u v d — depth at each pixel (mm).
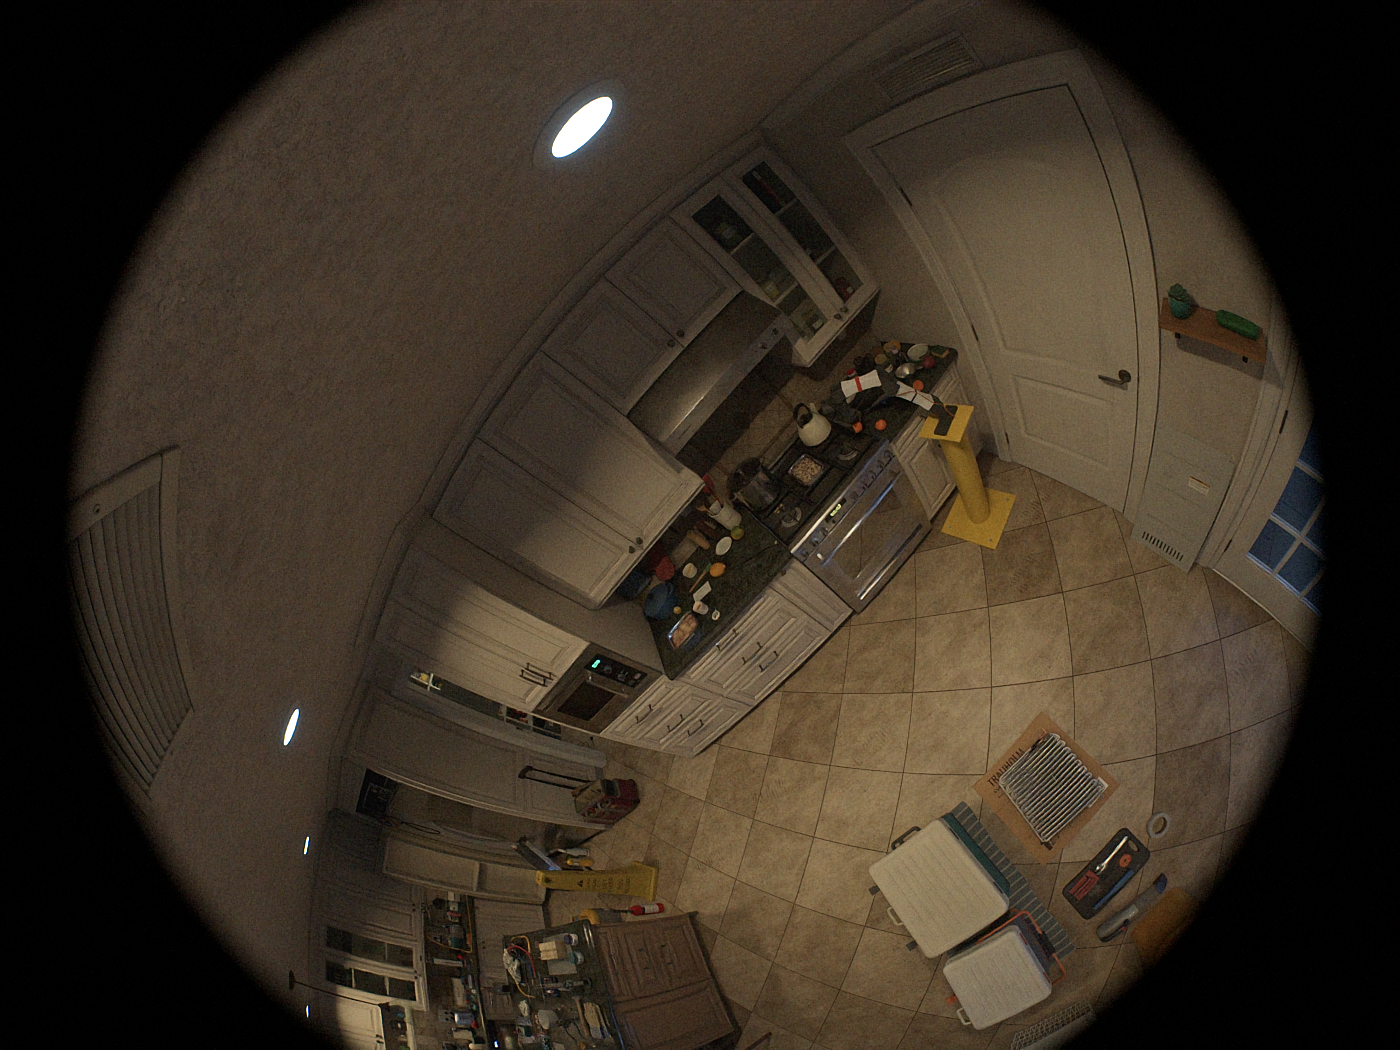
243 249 59
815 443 1978
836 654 2230
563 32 101
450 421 1088
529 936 1303
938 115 493
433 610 1363
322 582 550
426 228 242
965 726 1395
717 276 1383
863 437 1801
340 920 909
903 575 2160
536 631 1580
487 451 1429
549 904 2425
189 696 108
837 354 2067
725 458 2164
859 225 1299
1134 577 975
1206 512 513
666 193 1123
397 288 282
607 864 2382
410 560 1240
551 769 2756
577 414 1489
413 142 122
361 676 1922
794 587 1941
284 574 346
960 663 1598
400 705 2112
